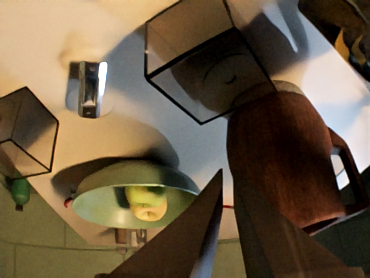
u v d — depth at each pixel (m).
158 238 0.084
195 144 0.431
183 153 0.451
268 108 0.292
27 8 0.198
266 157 0.273
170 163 0.475
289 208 0.245
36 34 0.225
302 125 0.275
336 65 0.308
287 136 0.271
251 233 0.091
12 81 0.268
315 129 0.278
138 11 0.228
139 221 0.555
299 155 0.263
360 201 0.282
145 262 0.072
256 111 0.299
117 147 0.415
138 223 0.554
